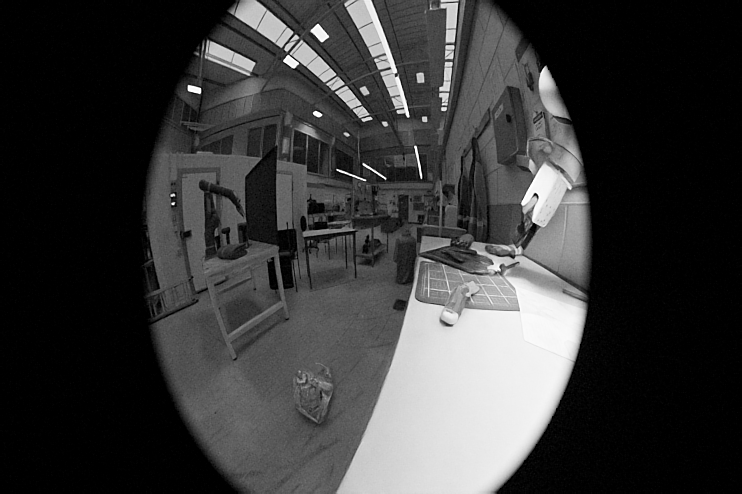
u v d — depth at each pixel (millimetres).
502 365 84
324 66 5229
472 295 225
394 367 130
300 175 4164
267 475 208
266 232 1476
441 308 214
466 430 52
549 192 92
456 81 1037
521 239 180
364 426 590
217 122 3552
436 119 5959
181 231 1002
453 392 87
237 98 3782
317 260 3617
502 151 472
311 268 3101
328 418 620
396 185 12601
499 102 374
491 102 529
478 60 489
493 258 413
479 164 865
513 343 99
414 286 296
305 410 544
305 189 4456
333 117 9413
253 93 4181
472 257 399
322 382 793
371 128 12632
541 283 176
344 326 1507
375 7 2249
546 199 101
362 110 10200
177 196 879
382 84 7088
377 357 1124
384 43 1166
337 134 10222
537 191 118
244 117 4292
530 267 276
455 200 2327
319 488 244
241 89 3764
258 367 813
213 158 1508
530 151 283
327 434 522
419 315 208
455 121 1692
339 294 2143
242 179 2335
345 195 12245
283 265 1879
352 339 1332
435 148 9739
